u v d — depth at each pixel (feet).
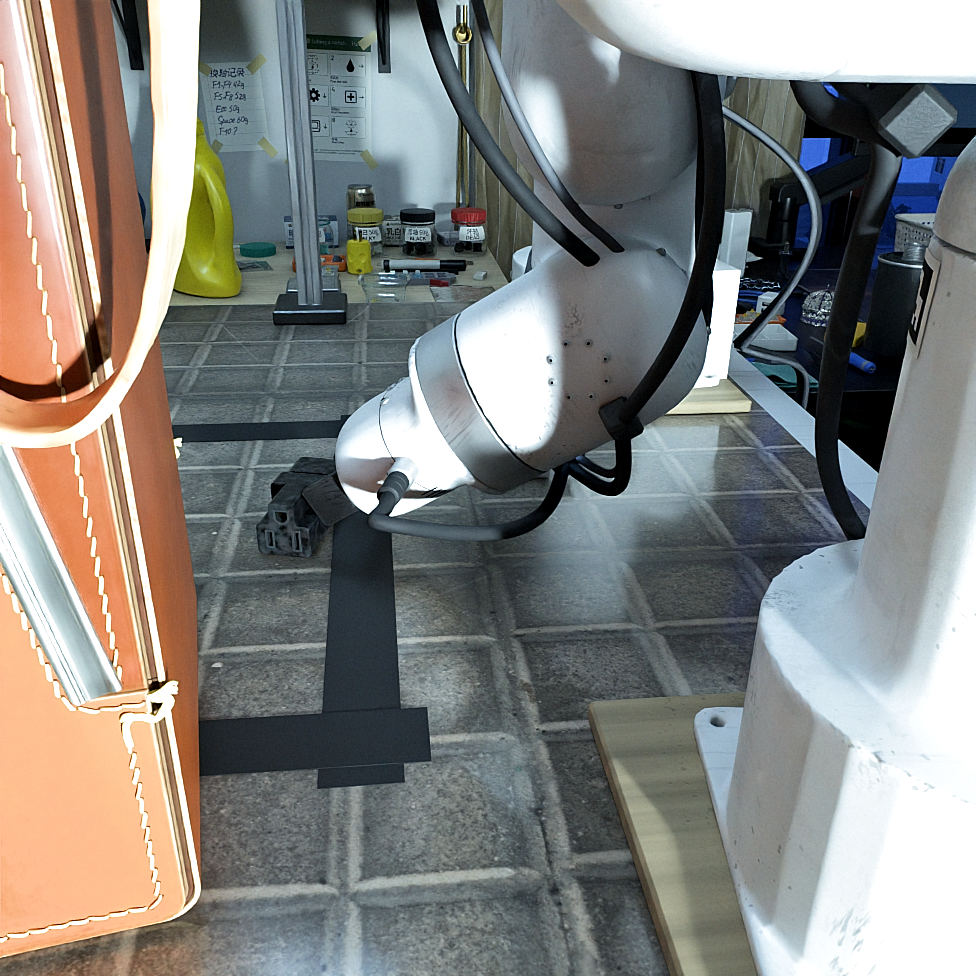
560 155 1.047
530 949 0.816
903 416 0.677
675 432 1.898
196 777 0.912
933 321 0.634
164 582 0.810
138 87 5.407
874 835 0.664
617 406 1.147
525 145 1.077
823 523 1.549
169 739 0.753
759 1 0.444
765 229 5.928
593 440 1.216
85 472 0.630
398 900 0.860
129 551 0.678
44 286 0.573
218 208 4.305
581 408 1.168
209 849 0.910
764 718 0.765
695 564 1.421
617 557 1.436
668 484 1.675
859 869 0.683
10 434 0.520
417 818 0.951
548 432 1.198
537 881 0.882
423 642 1.227
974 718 0.655
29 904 0.769
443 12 5.430
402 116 5.648
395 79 5.554
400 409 1.270
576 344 1.133
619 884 0.881
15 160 0.540
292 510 1.385
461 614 1.288
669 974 0.797
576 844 0.924
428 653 1.205
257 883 0.875
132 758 0.734
